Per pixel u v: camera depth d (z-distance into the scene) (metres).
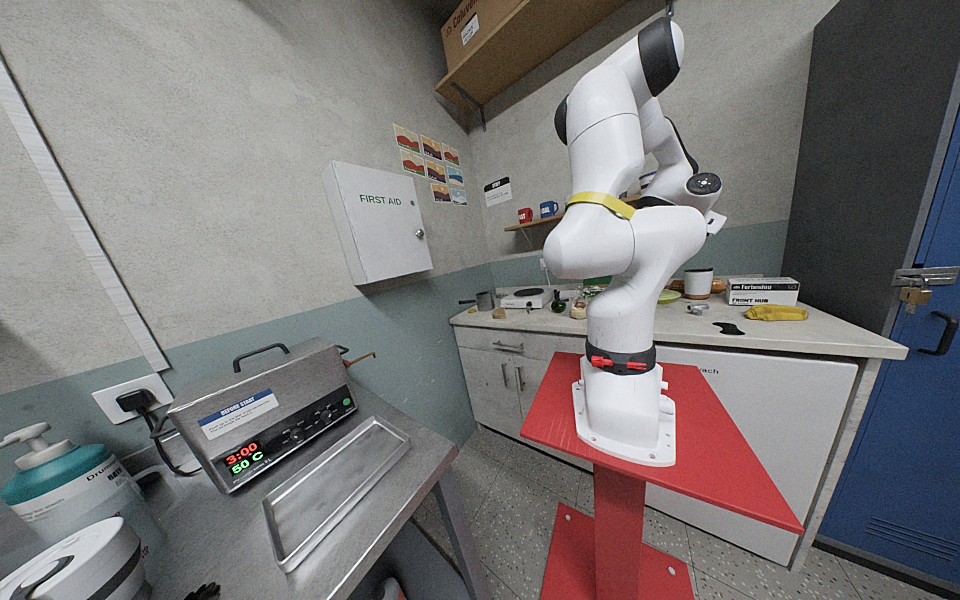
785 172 0.711
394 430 0.445
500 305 1.286
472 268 1.429
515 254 1.468
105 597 0.207
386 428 0.465
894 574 0.555
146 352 0.428
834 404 0.461
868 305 0.487
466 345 1.212
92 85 0.381
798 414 0.502
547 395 0.473
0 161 0.317
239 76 0.546
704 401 0.373
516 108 1.179
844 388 0.446
